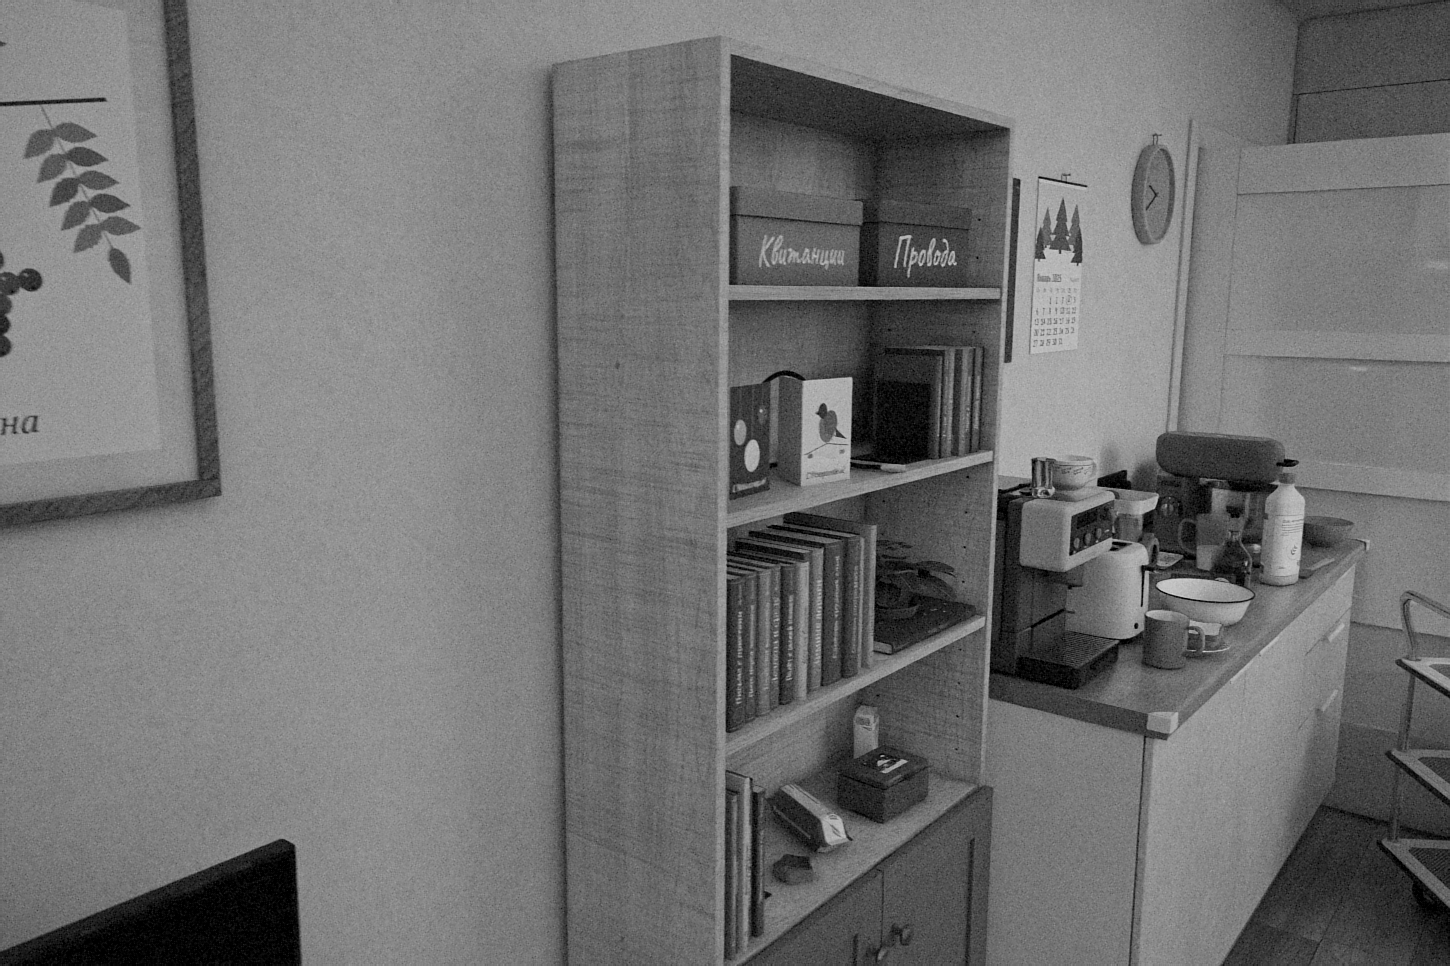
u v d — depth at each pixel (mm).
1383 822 3519
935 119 1790
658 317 1398
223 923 1003
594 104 1420
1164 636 2164
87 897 1134
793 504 1511
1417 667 2936
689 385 1381
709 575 1399
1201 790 2233
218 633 1210
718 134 1306
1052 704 2051
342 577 1321
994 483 1988
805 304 1929
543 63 1474
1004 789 2140
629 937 1575
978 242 1947
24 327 1024
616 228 1424
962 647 2065
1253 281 3553
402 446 1367
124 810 1153
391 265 1328
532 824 1609
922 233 1765
